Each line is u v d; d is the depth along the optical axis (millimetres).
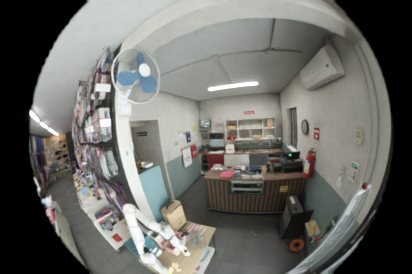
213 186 2049
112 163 669
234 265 838
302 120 1722
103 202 1201
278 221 1526
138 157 2762
